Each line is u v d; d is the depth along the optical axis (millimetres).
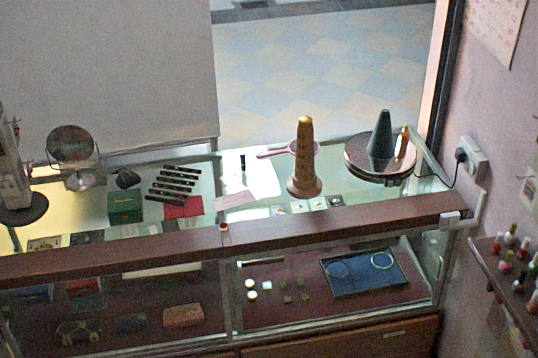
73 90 2127
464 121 1900
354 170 1993
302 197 1927
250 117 3966
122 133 2270
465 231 1999
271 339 2117
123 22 2006
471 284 2004
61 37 1996
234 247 1791
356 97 4124
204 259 1799
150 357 2060
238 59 4590
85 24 1980
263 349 2112
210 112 2289
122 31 2025
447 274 2071
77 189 1991
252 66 4499
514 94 1590
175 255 1767
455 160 2004
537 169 1503
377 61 4513
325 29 4956
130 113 2227
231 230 1834
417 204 1901
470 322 2048
